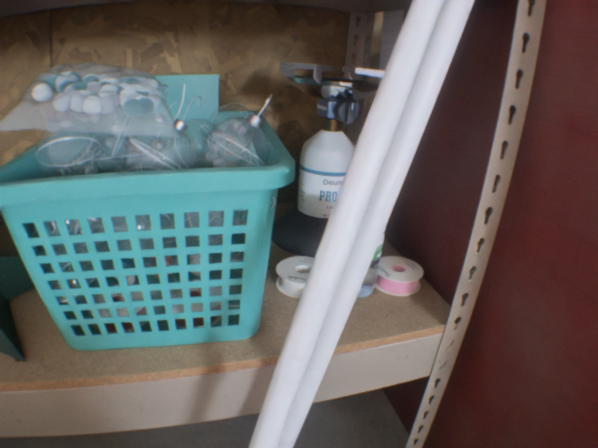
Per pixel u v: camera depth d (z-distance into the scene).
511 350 0.468
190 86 0.557
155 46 0.601
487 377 0.519
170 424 0.403
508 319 0.469
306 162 0.605
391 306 0.518
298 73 0.725
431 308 0.522
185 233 0.328
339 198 0.253
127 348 0.384
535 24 0.324
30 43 0.498
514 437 0.468
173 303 0.366
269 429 0.269
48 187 0.251
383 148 0.247
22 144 0.575
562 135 0.353
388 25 0.659
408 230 0.694
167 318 0.373
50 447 0.601
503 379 0.486
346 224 0.250
